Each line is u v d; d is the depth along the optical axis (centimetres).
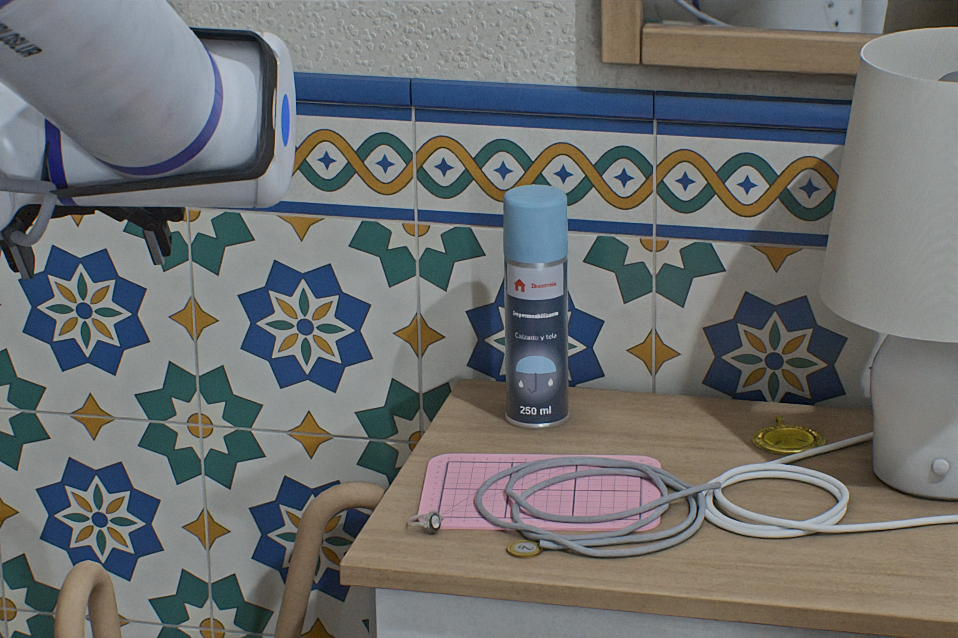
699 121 217.6
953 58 206.0
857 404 223.4
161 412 239.0
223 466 239.5
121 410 239.9
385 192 226.5
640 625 194.3
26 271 185.1
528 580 194.0
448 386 231.5
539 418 218.7
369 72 223.1
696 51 213.3
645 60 214.6
